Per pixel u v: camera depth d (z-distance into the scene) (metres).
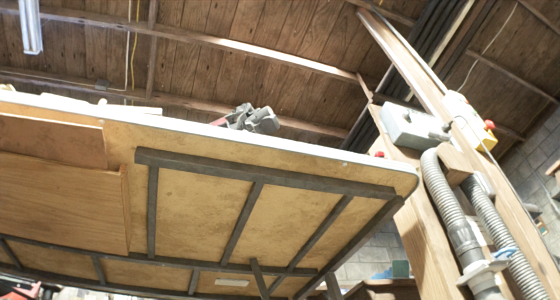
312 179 0.725
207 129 0.622
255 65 2.461
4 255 0.945
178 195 0.752
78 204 0.642
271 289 1.220
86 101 2.501
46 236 0.734
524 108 3.040
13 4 1.731
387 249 3.388
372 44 2.404
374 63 2.533
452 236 0.756
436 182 0.859
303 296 1.281
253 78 2.548
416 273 0.800
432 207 0.877
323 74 2.418
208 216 0.827
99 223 0.702
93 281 1.098
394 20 2.254
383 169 0.752
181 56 2.328
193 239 0.910
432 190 0.859
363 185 0.771
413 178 0.793
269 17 2.178
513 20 2.254
